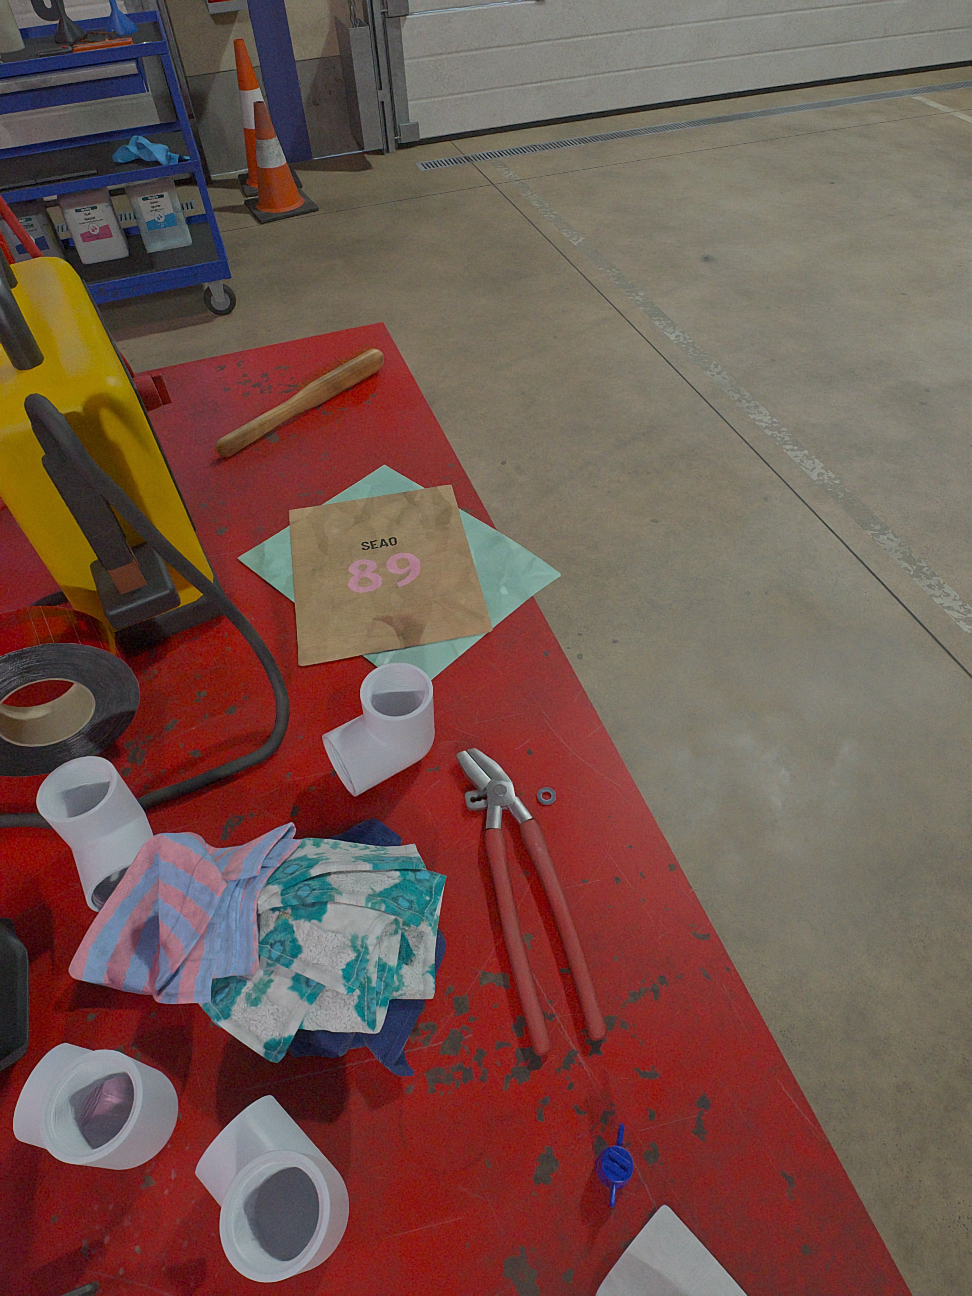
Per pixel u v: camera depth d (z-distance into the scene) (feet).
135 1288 1.459
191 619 2.503
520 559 2.705
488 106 13.915
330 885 1.733
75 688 2.214
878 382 8.590
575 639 6.337
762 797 5.361
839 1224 1.486
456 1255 1.479
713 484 7.542
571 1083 1.663
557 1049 1.708
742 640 6.269
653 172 12.815
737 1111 1.617
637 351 9.168
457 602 2.576
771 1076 1.657
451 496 2.927
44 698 2.389
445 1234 1.500
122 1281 1.467
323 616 2.554
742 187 12.289
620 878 1.955
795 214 11.559
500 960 1.836
